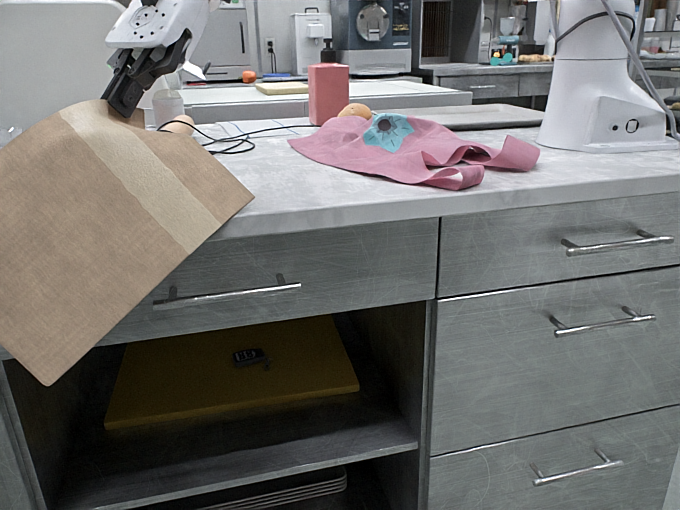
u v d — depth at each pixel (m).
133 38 0.600
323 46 3.472
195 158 0.591
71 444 0.853
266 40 3.673
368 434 0.873
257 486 1.089
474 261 0.723
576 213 0.738
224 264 0.635
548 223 0.732
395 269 0.697
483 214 0.701
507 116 1.255
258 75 3.747
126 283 0.558
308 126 1.170
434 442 0.824
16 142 0.543
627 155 0.827
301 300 0.678
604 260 0.780
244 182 0.721
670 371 0.903
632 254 0.789
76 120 0.561
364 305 0.704
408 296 0.717
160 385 0.986
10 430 0.651
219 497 1.065
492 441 0.855
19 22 1.171
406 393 0.888
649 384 0.901
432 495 0.865
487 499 0.901
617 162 0.783
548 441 0.888
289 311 0.680
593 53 0.827
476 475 0.874
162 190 0.567
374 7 3.221
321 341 1.119
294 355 1.071
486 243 0.718
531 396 0.841
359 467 1.173
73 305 0.550
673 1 4.154
